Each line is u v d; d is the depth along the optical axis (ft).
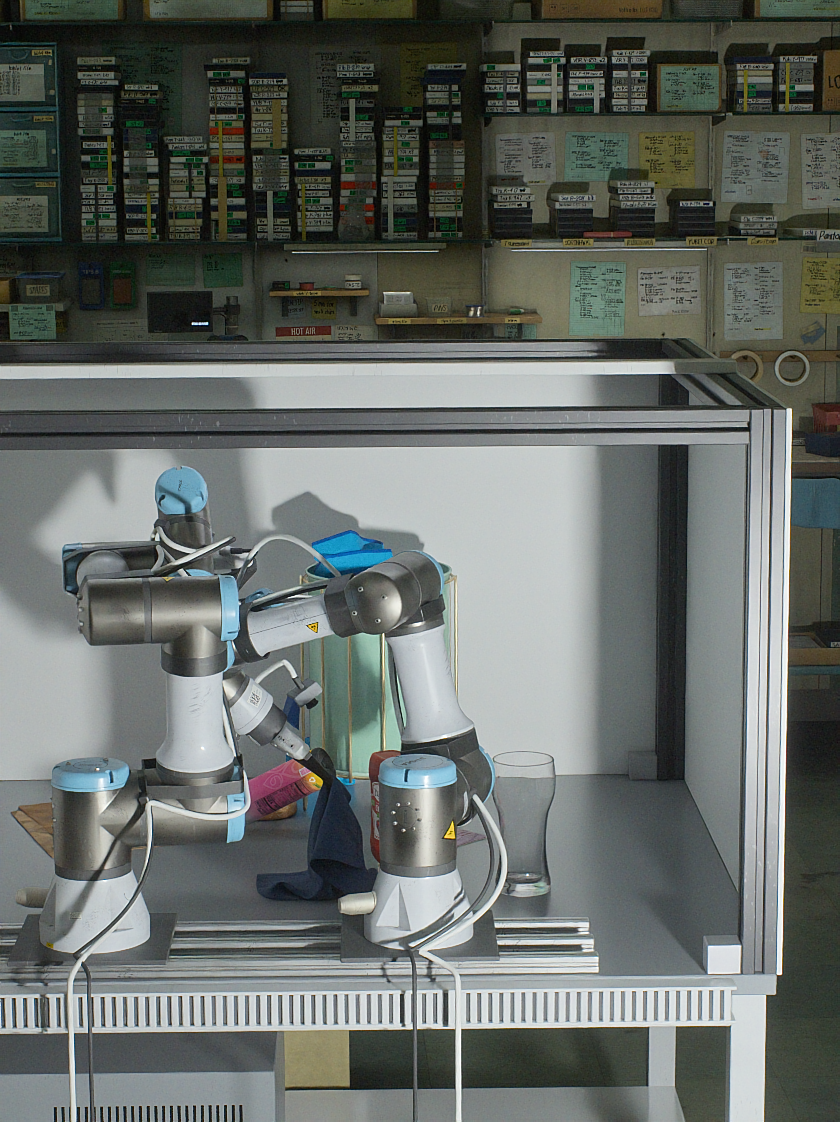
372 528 12.721
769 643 9.707
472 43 23.075
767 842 9.829
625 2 22.192
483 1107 12.771
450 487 12.694
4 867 11.393
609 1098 12.879
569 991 9.805
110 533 12.702
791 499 21.828
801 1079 15.232
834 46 23.221
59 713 12.844
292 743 10.697
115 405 12.600
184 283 23.299
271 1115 11.251
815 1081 15.199
